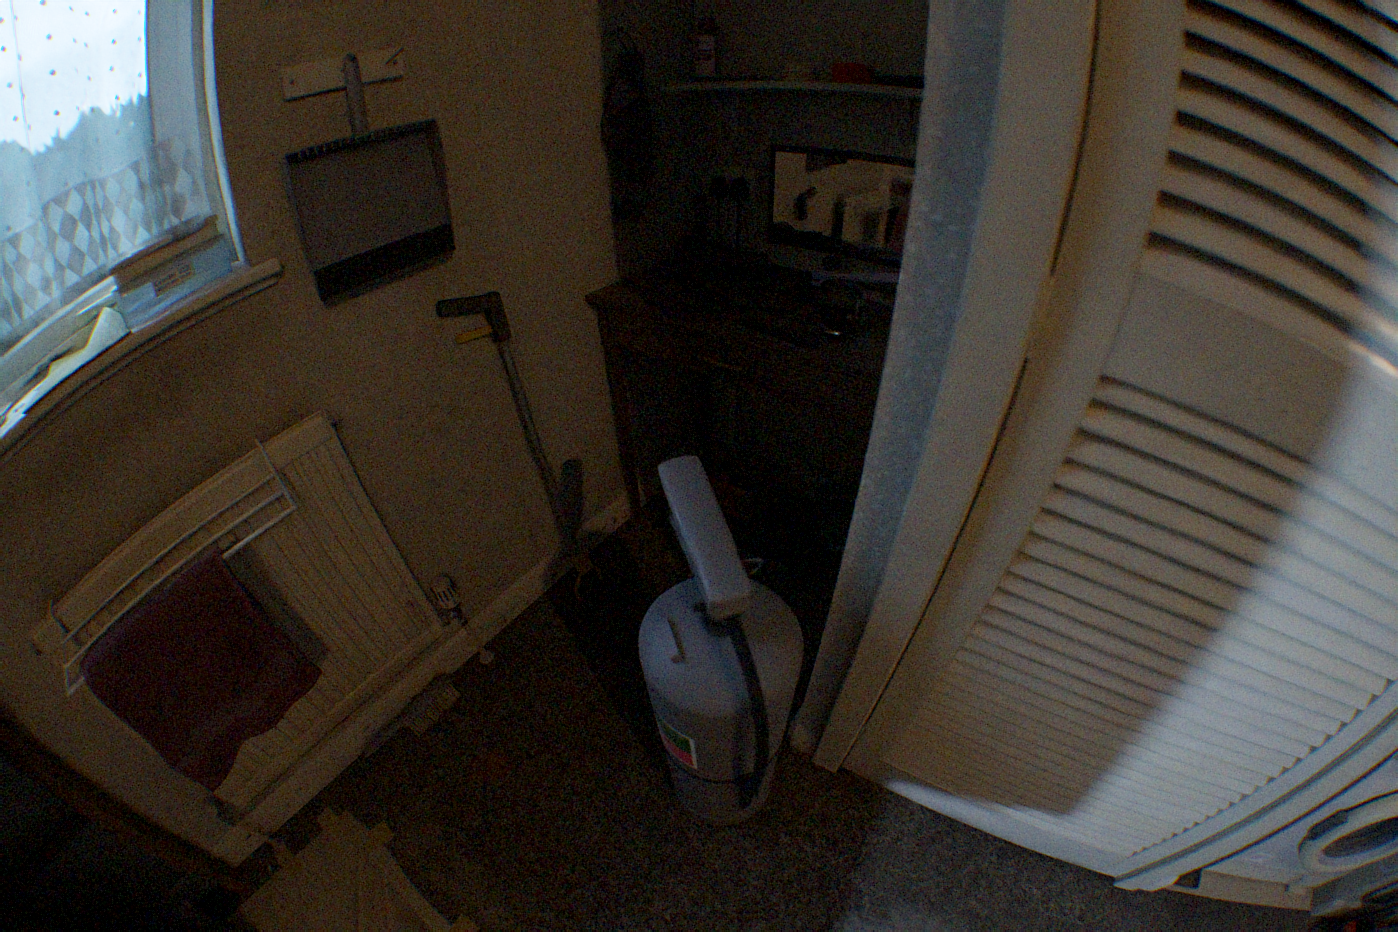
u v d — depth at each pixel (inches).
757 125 43.46
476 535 42.33
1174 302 11.07
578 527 54.79
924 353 17.05
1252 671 13.95
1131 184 10.28
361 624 31.68
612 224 43.43
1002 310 13.79
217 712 16.93
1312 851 13.11
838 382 34.42
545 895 28.15
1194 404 11.93
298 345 24.31
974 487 17.46
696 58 42.35
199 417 19.77
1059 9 8.35
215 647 16.56
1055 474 15.98
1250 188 8.48
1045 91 9.86
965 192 13.43
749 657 18.63
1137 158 9.81
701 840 32.74
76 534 12.86
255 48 14.26
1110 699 19.14
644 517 61.97
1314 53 5.82
